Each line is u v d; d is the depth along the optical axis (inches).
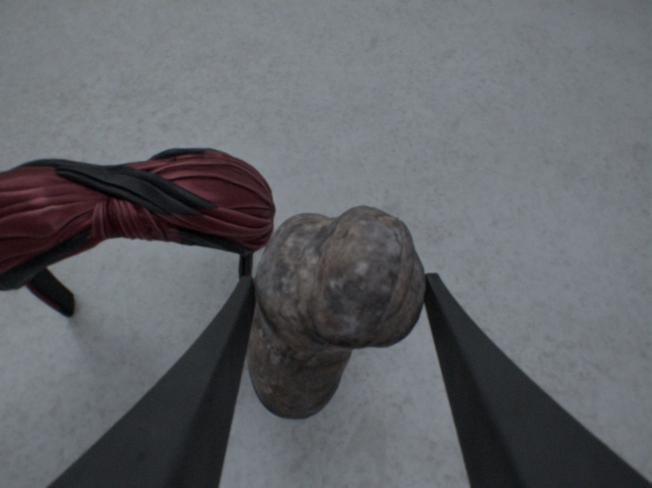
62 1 23.64
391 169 18.83
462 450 4.23
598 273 16.73
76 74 20.97
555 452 3.09
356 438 13.62
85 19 22.97
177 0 24.03
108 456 3.18
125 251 16.48
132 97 20.36
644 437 13.93
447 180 18.64
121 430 3.41
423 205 17.97
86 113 19.78
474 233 17.40
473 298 16.04
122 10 23.44
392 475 13.16
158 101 20.29
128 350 14.69
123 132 19.31
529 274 16.60
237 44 22.43
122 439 3.33
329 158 19.00
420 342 15.17
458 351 4.33
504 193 18.41
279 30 23.09
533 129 20.26
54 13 23.12
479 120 20.42
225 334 4.64
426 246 17.04
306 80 21.32
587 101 21.29
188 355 4.30
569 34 23.77
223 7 23.87
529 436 3.23
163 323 15.18
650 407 14.38
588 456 3.05
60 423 13.53
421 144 19.58
